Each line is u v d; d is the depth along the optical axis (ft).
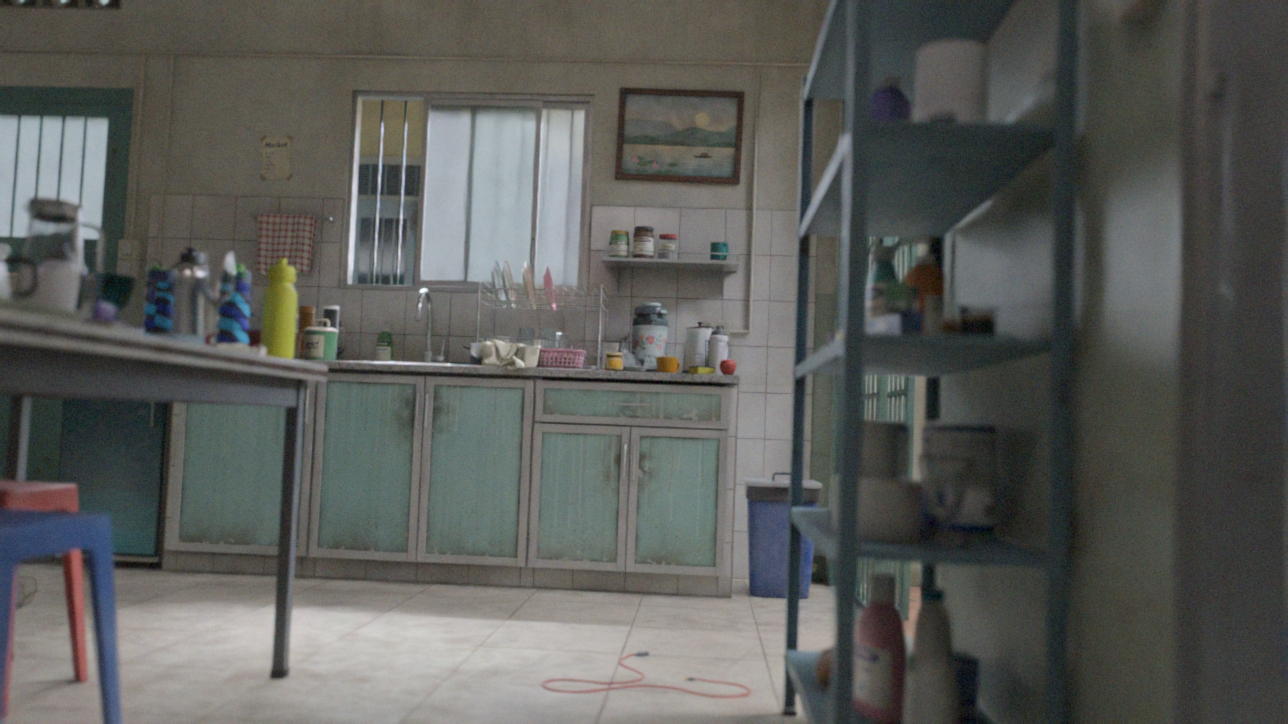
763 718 7.491
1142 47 4.382
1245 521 3.899
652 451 12.896
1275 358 3.926
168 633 9.560
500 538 12.942
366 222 24.270
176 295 7.884
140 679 7.899
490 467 13.000
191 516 13.182
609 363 13.042
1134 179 4.416
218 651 8.919
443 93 15.336
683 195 14.979
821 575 14.560
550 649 9.511
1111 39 4.730
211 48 15.511
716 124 14.984
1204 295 3.926
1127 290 4.448
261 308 15.210
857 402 4.990
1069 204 4.987
